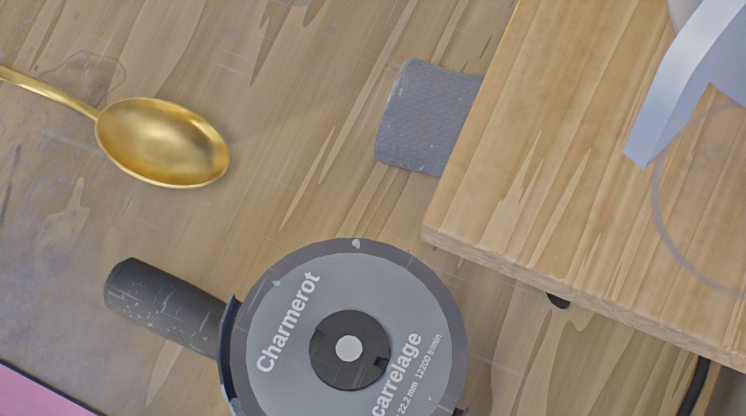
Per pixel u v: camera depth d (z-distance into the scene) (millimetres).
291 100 938
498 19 958
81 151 925
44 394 874
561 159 492
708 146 494
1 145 926
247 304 808
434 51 950
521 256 481
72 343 887
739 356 474
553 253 482
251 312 807
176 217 913
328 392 794
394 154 915
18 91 937
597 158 492
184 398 878
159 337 889
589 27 507
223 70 944
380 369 791
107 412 875
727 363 485
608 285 479
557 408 880
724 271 481
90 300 896
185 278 901
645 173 491
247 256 906
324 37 952
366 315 800
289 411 791
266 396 793
